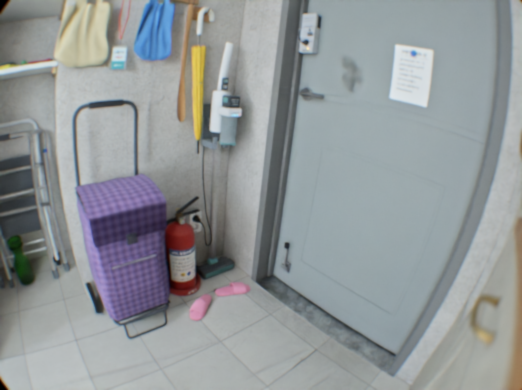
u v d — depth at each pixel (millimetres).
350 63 1010
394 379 939
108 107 989
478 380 187
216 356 1036
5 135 925
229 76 1338
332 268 1276
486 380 165
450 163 808
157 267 1019
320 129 1190
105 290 896
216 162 1362
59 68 774
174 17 1017
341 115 1099
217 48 1228
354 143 1083
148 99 1101
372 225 1087
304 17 1063
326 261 1296
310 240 1348
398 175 968
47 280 1192
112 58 882
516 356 118
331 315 1328
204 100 1296
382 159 1006
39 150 1191
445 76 749
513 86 509
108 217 801
